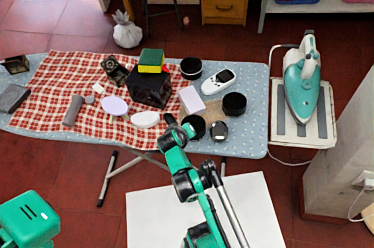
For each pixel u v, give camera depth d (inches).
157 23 100.91
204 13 95.03
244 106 39.81
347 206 56.64
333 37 91.49
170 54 93.82
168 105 42.91
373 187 45.27
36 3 109.93
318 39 91.65
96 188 74.19
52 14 106.67
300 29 94.23
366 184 45.19
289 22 96.12
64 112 43.73
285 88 42.65
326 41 91.00
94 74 46.81
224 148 38.95
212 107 42.19
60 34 101.66
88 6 107.47
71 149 80.09
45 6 108.89
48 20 105.33
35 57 49.47
